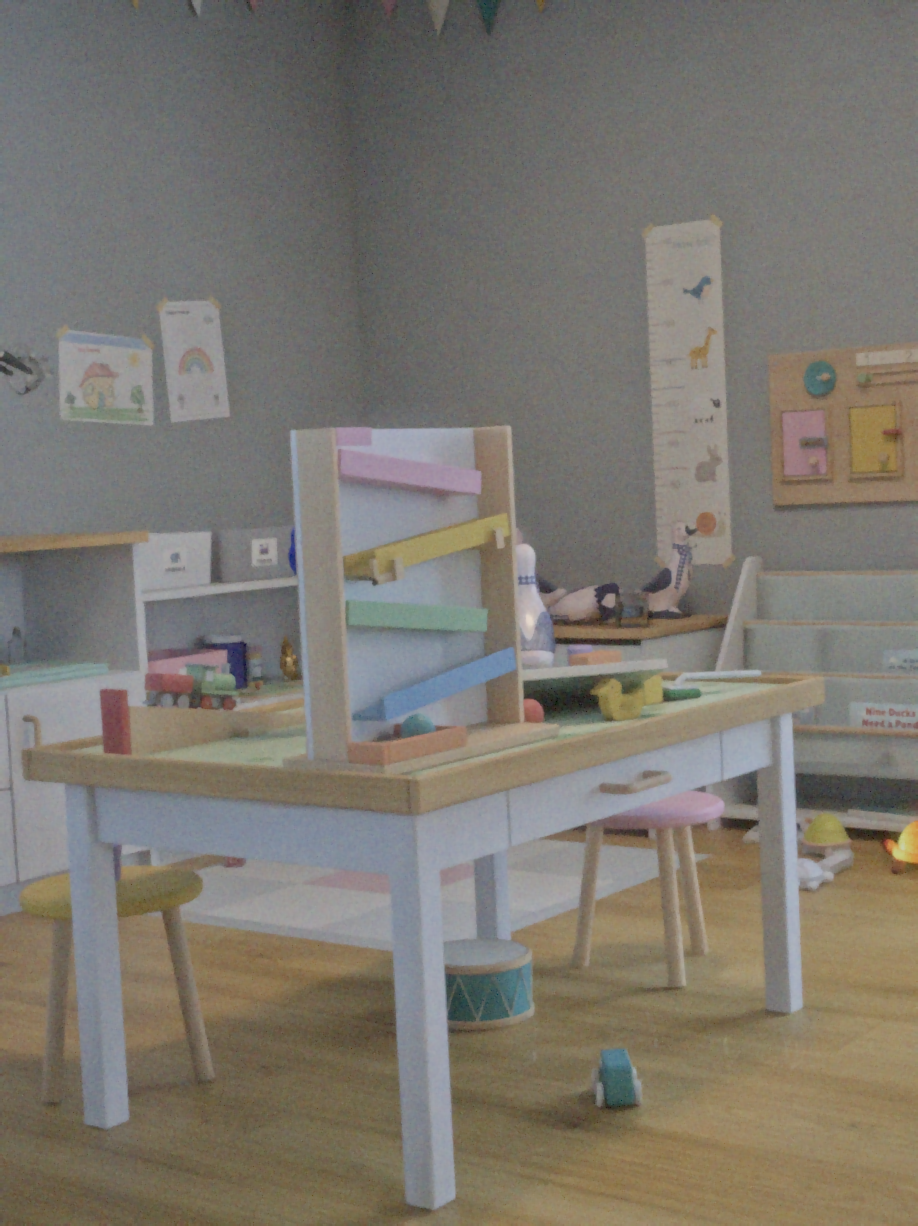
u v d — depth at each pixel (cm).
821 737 420.8
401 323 518.5
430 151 507.6
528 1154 233.8
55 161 439.7
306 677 221.9
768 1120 241.9
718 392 460.8
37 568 424.6
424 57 506.2
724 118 453.8
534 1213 215.1
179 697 251.6
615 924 349.9
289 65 503.9
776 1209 213.0
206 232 479.2
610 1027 285.3
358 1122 248.4
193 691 255.5
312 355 511.7
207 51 479.3
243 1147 241.1
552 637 295.3
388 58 513.5
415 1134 217.3
